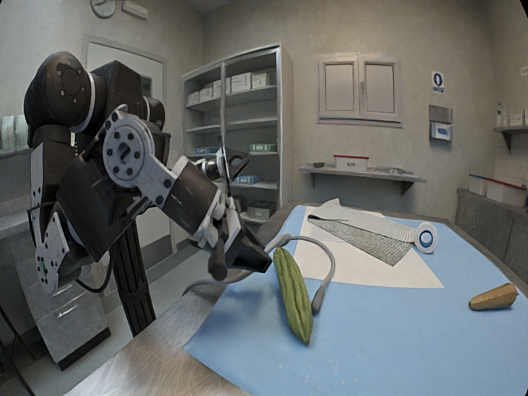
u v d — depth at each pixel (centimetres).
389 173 146.2
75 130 21.7
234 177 56.8
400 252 32.1
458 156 124.1
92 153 14.4
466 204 113.4
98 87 22.4
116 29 117.4
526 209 41.7
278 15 183.5
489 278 17.1
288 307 19.3
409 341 14.7
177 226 232.4
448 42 103.4
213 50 230.8
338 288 25.5
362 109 164.6
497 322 9.7
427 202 149.9
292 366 15.2
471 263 23.0
